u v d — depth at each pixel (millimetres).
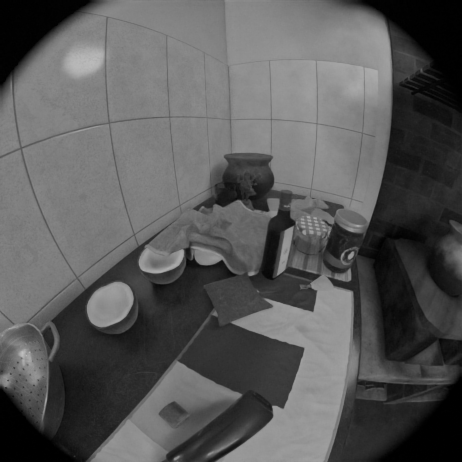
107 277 347
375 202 572
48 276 216
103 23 105
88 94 189
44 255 207
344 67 337
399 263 402
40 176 171
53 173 194
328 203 671
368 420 361
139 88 284
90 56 140
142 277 353
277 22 318
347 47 276
